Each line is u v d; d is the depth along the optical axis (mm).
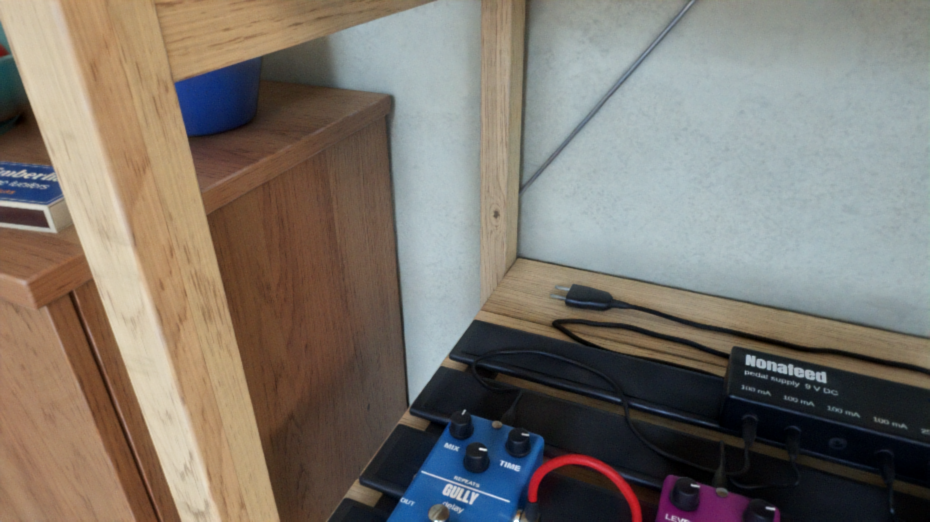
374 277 804
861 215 602
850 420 429
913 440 414
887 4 519
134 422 491
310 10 336
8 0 213
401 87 735
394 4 412
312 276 676
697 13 577
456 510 368
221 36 283
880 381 463
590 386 517
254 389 622
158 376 289
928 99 538
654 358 587
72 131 232
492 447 410
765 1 552
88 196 246
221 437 325
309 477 752
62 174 246
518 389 485
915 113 546
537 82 667
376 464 448
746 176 627
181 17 261
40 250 413
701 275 696
